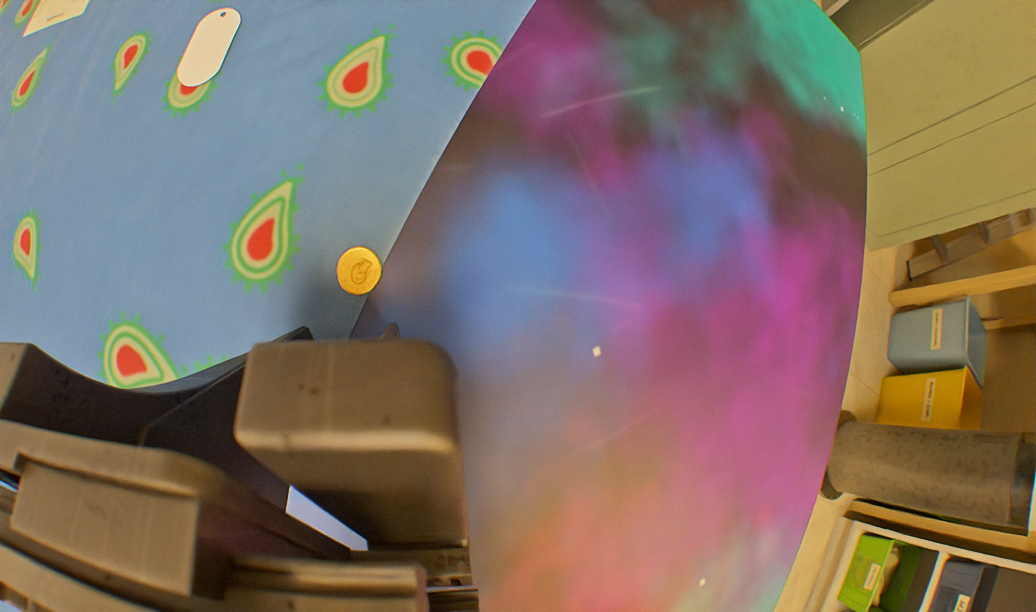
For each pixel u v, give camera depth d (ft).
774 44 0.817
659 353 0.623
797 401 0.689
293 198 0.520
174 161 0.478
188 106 0.490
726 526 0.621
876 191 3.113
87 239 0.426
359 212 0.541
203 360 0.465
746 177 0.717
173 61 0.487
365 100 0.560
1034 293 2.554
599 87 0.659
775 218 0.725
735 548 0.621
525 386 0.569
